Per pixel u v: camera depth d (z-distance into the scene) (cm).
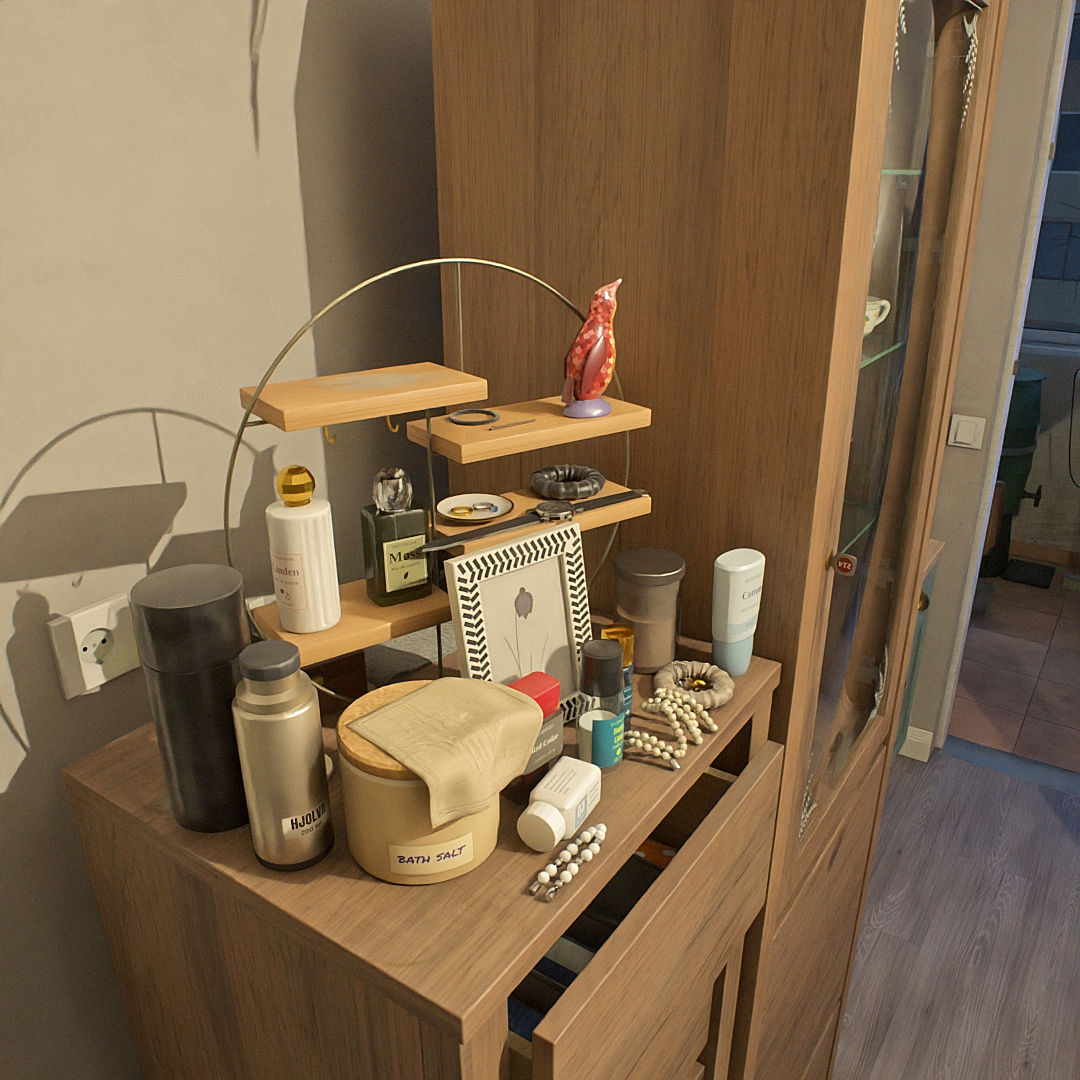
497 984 55.8
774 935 112.0
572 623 80.7
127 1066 107.5
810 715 101.9
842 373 83.7
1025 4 211.5
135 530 94.2
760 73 75.8
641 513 88.8
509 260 95.7
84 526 89.3
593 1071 64.3
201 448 98.8
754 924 105.0
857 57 71.2
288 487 70.2
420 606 78.5
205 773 66.3
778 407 84.2
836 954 154.0
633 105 82.9
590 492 87.9
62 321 83.2
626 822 69.4
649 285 87.7
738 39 75.9
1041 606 387.0
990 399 244.1
